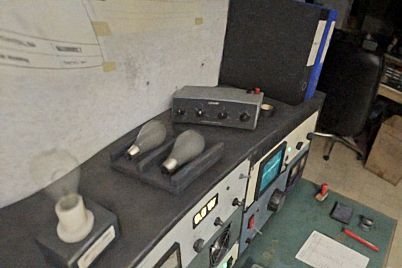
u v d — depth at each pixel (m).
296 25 0.672
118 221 0.453
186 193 0.526
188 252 0.598
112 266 0.401
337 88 2.524
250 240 0.947
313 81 0.869
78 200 0.345
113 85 0.527
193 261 0.640
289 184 1.100
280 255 1.017
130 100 0.600
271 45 0.741
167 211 0.491
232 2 0.685
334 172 2.975
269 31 0.711
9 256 0.359
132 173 0.516
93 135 0.547
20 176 0.437
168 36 0.590
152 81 0.632
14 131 0.408
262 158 0.757
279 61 0.770
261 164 0.753
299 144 0.989
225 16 0.727
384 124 2.747
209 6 0.651
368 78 2.344
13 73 0.387
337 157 3.175
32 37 0.392
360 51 2.172
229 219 0.738
